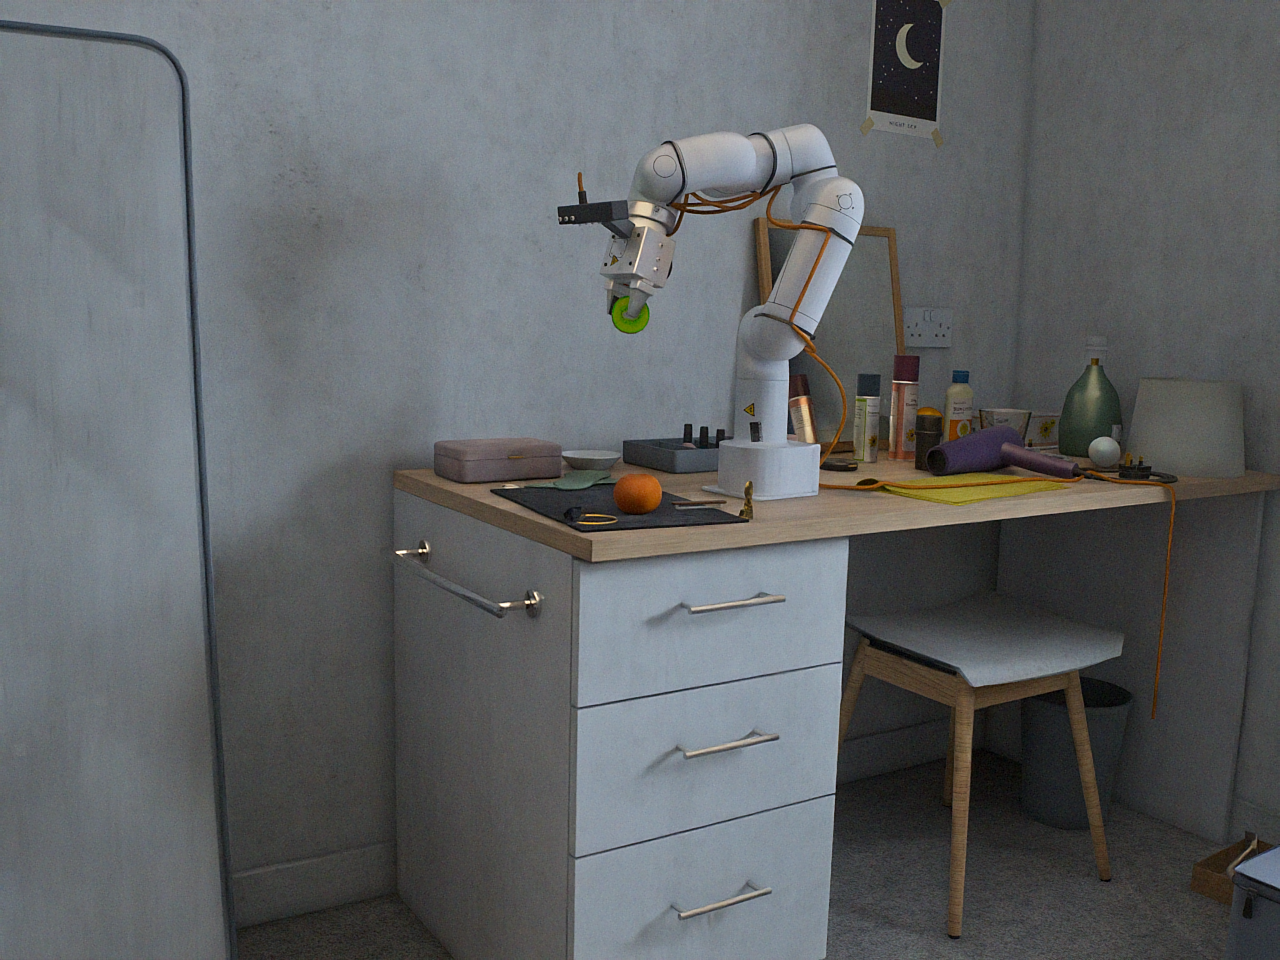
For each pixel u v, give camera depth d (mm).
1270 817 2295
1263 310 2273
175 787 1566
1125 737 2550
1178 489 2070
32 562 1465
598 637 1510
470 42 1991
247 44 1803
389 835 2105
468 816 1815
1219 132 2326
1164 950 1961
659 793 1593
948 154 2596
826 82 2395
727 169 1695
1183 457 2180
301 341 1909
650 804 1588
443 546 1836
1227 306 2336
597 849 1552
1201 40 2344
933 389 2664
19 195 1461
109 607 1519
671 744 1593
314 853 2035
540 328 2131
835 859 2286
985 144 2652
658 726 1578
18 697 1462
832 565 1702
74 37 1490
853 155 2456
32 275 1463
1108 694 2526
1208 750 2383
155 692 1545
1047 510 1889
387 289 1973
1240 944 1615
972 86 2608
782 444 1815
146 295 1541
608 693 1529
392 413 2006
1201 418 2170
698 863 1645
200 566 1580
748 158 1704
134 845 1536
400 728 2041
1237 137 2295
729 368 2361
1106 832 2423
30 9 1640
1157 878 2221
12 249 1454
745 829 1682
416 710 1972
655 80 2187
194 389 1578
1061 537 2667
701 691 1608
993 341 2746
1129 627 2529
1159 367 2474
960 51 2576
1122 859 2300
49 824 1477
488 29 2004
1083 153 2599
